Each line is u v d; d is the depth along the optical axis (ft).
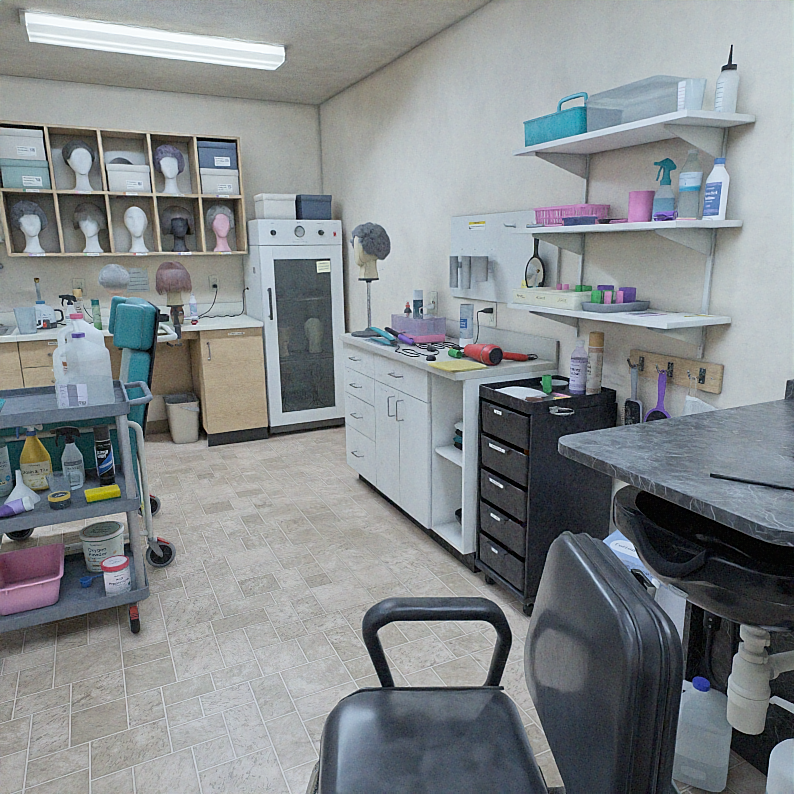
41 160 13.143
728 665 5.800
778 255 5.983
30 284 14.243
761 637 4.671
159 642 7.583
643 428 4.933
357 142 14.247
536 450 7.364
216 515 11.099
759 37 5.945
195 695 6.688
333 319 15.509
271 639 7.597
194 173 14.585
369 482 12.285
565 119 7.167
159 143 14.738
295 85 14.115
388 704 4.139
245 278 15.979
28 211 13.283
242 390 14.835
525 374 8.714
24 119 13.611
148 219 14.953
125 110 14.349
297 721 6.300
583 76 7.931
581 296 7.272
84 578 7.991
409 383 9.670
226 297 16.085
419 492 9.778
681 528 5.067
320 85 14.131
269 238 14.458
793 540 3.195
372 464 11.381
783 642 5.298
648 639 2.920
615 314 6.818
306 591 8.628
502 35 9.263
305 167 16.275
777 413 5.316
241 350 14.637
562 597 3.606
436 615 4.258
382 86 12.847
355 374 11.639
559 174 8.494
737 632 5.674
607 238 7.850
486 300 10.351
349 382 11.961
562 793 3.900
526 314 9.450
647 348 7.476
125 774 5.729
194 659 7.261
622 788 2.904
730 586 3.794
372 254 11.291
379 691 4.299
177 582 8.915
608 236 7.832
